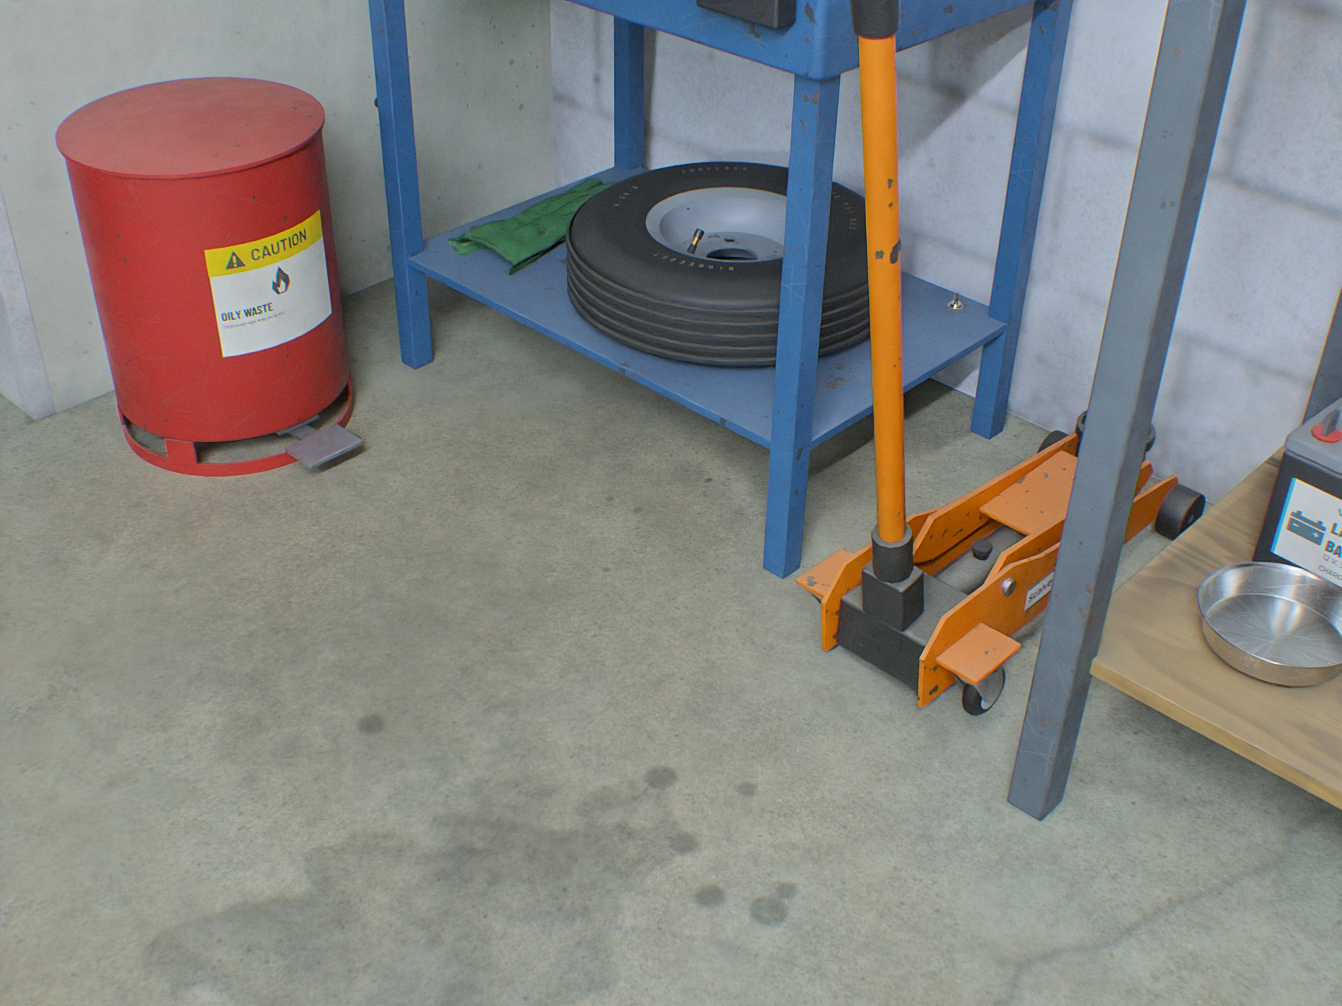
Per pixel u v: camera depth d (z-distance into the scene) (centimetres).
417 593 172.7
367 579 174.6
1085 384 195.7
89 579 173.8
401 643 165.6
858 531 183.7
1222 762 152.4
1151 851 142.7
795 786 149.0
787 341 159.0
